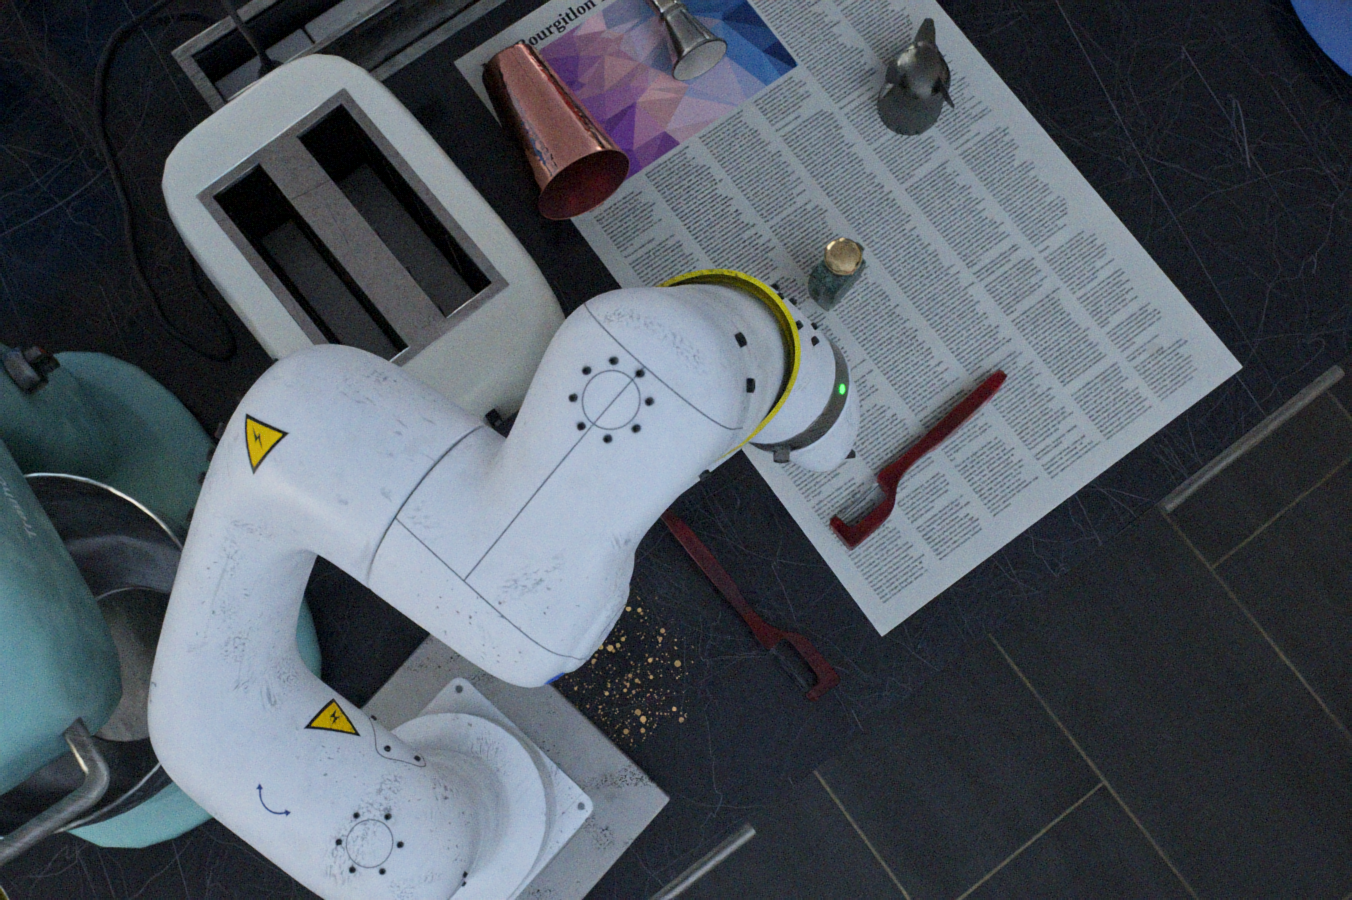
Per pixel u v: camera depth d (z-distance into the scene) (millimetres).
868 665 919
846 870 1750
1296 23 1028
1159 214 993
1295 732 1793
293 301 779
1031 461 951
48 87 1009
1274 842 1762
